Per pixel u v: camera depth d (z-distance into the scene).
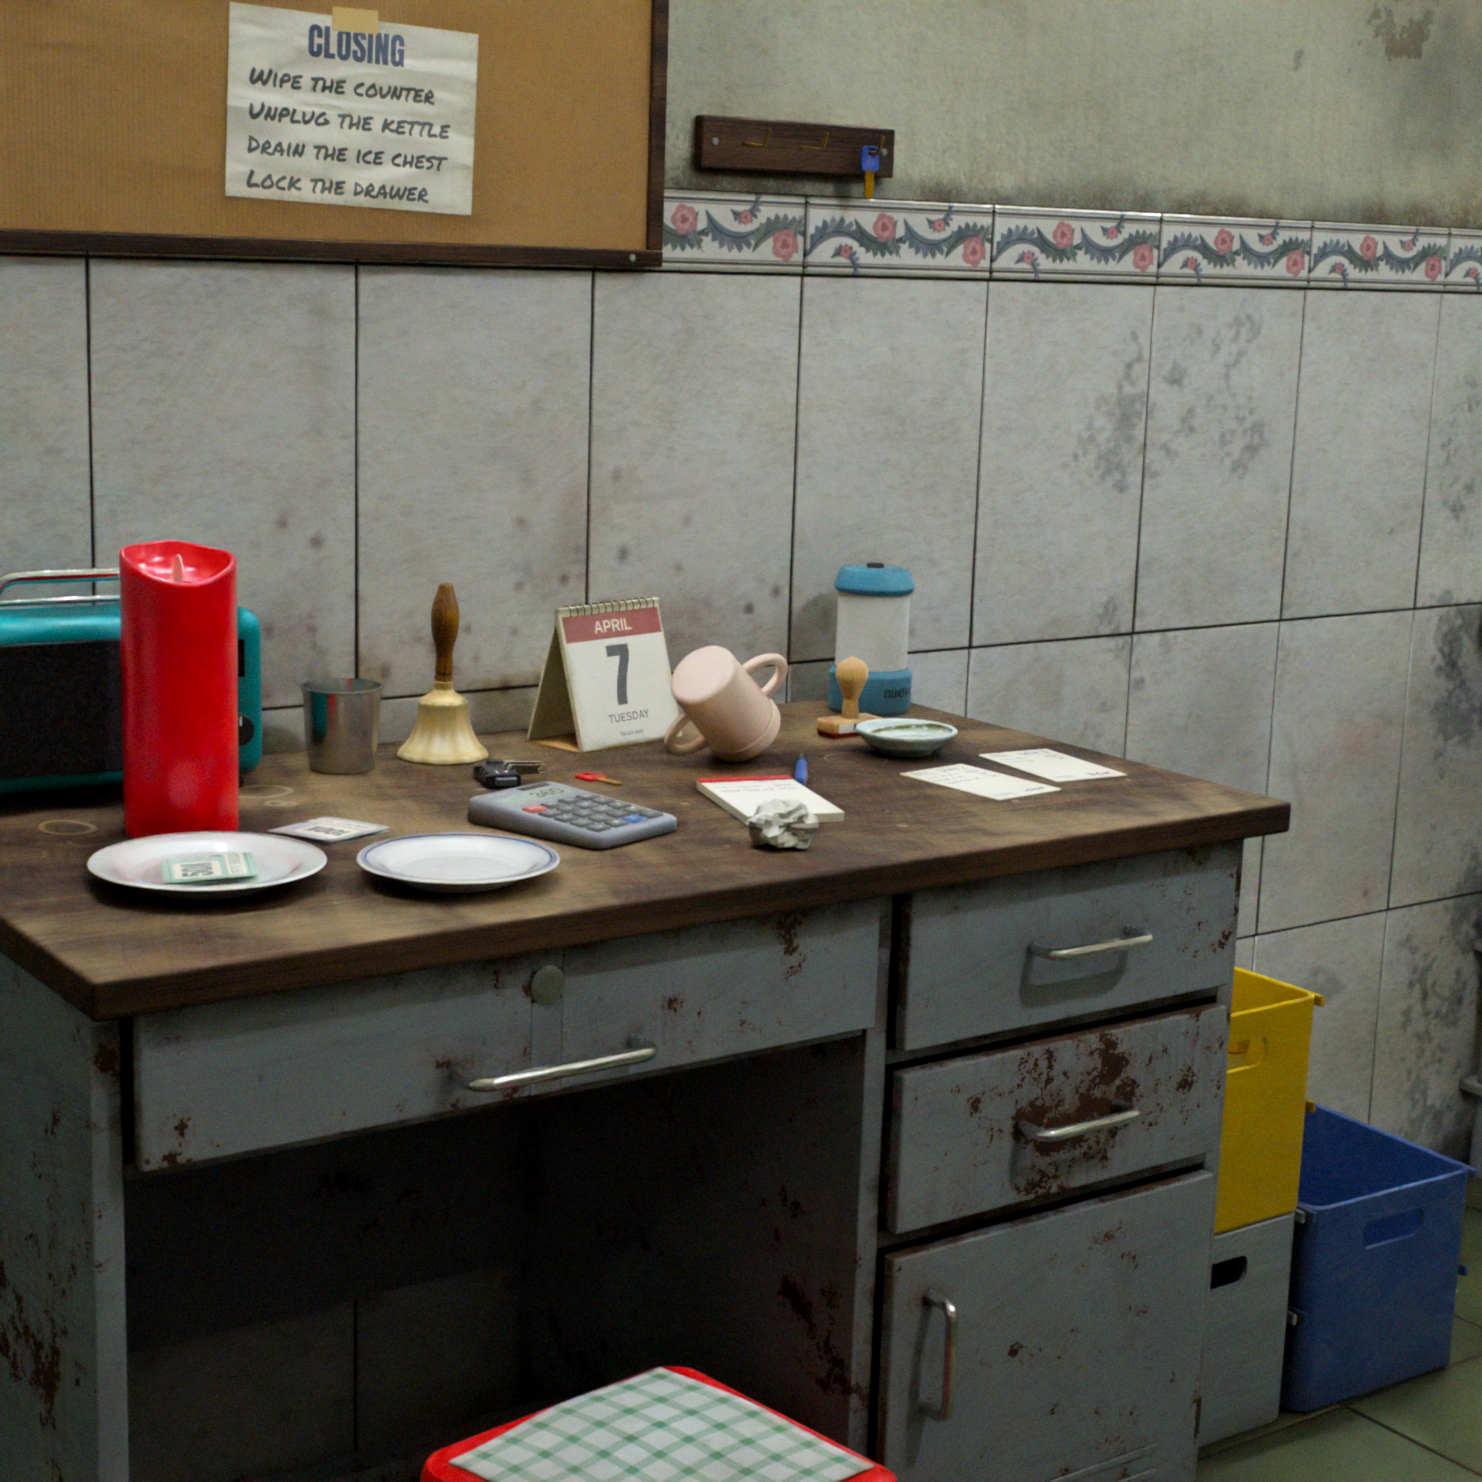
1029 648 2.746
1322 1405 2.663
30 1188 1.700
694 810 2.048
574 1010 1.775
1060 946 2.054
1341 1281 2.642
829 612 2.570
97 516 2.087
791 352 2.480
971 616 2.689
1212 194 2.782
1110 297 2.721
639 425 2.390
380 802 2.039
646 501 2.410
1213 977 2.174
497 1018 1.737
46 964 1.595
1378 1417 2.653
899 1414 2.044
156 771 1.867
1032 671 2.755
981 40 2.548
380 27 2.139
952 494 2.639
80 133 2.004
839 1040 2.000
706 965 1.838
